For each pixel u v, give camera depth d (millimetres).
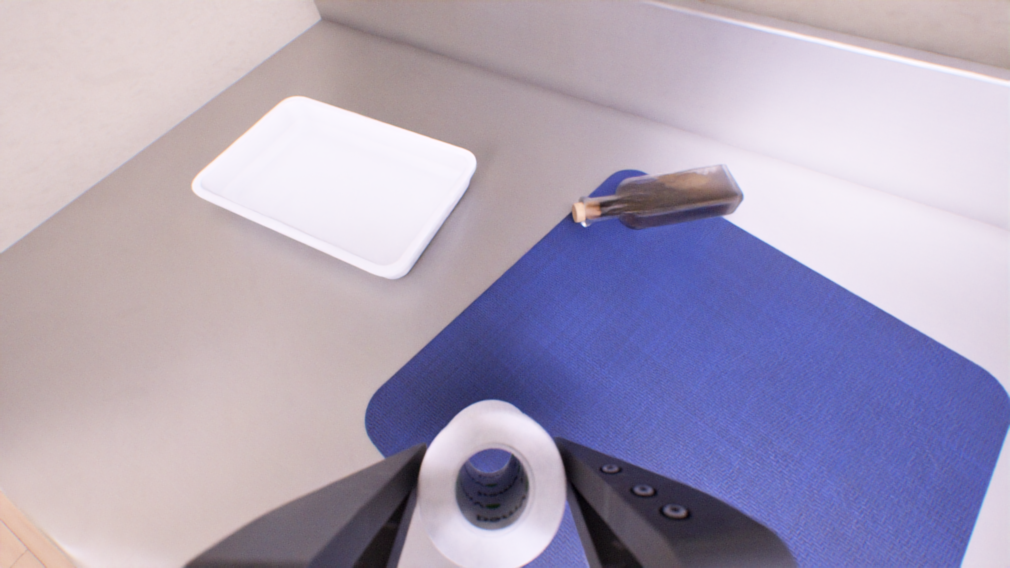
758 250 305
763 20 285
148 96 402
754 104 325
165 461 247
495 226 327
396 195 342
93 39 351
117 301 305
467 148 373
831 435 239
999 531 214
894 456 232
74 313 301
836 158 328
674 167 352
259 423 256
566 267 303
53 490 241
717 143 365
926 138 286
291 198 345
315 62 450
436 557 217
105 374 276
